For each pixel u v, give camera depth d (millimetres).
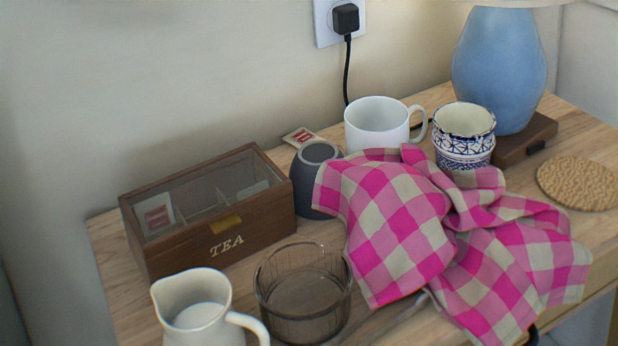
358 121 817
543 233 646
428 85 1019
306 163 729
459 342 593
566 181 756
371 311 603
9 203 732
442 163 741
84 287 820
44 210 757
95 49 724
